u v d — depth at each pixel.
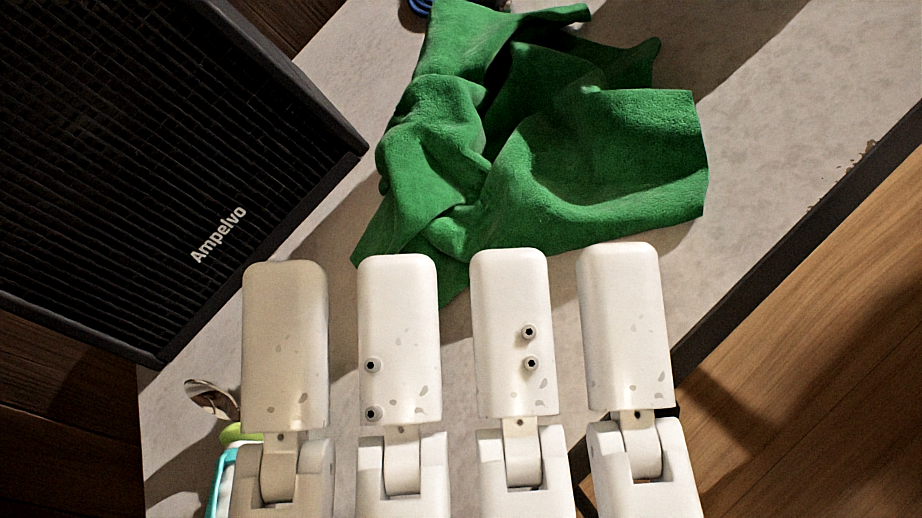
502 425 0.105
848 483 0.824
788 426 0.900
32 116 0.397
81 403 0.838
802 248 0.268
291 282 0.105
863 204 1.001
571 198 0.324
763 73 0.309
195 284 0.490
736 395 0.964
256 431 0.100
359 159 0.497
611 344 0.104
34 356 0.777
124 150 0.418
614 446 0.102
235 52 0.434
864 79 0.275
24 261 0.439
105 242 0.442
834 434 0.862
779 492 0.865
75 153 0.404
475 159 0.353
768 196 0.273
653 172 0.307
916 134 0.265
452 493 0.290
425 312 0.105
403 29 0.578
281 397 0.101
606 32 0.399
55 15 0.376
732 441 0.934
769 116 0.294
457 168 0.359
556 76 0.370
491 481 0.098
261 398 0.101
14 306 0.432
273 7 0.704
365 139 0.512
